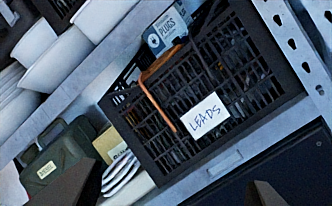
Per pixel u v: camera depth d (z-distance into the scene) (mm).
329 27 539
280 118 612
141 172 780
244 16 591
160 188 760
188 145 777
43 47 763
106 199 825
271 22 558
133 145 741
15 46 761
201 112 675
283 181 664
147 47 981
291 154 641
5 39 738
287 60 603
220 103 659
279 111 619
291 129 614
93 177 93
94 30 664
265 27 588
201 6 920
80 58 770
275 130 622
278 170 659
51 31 762
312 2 533
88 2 639
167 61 655
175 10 860
